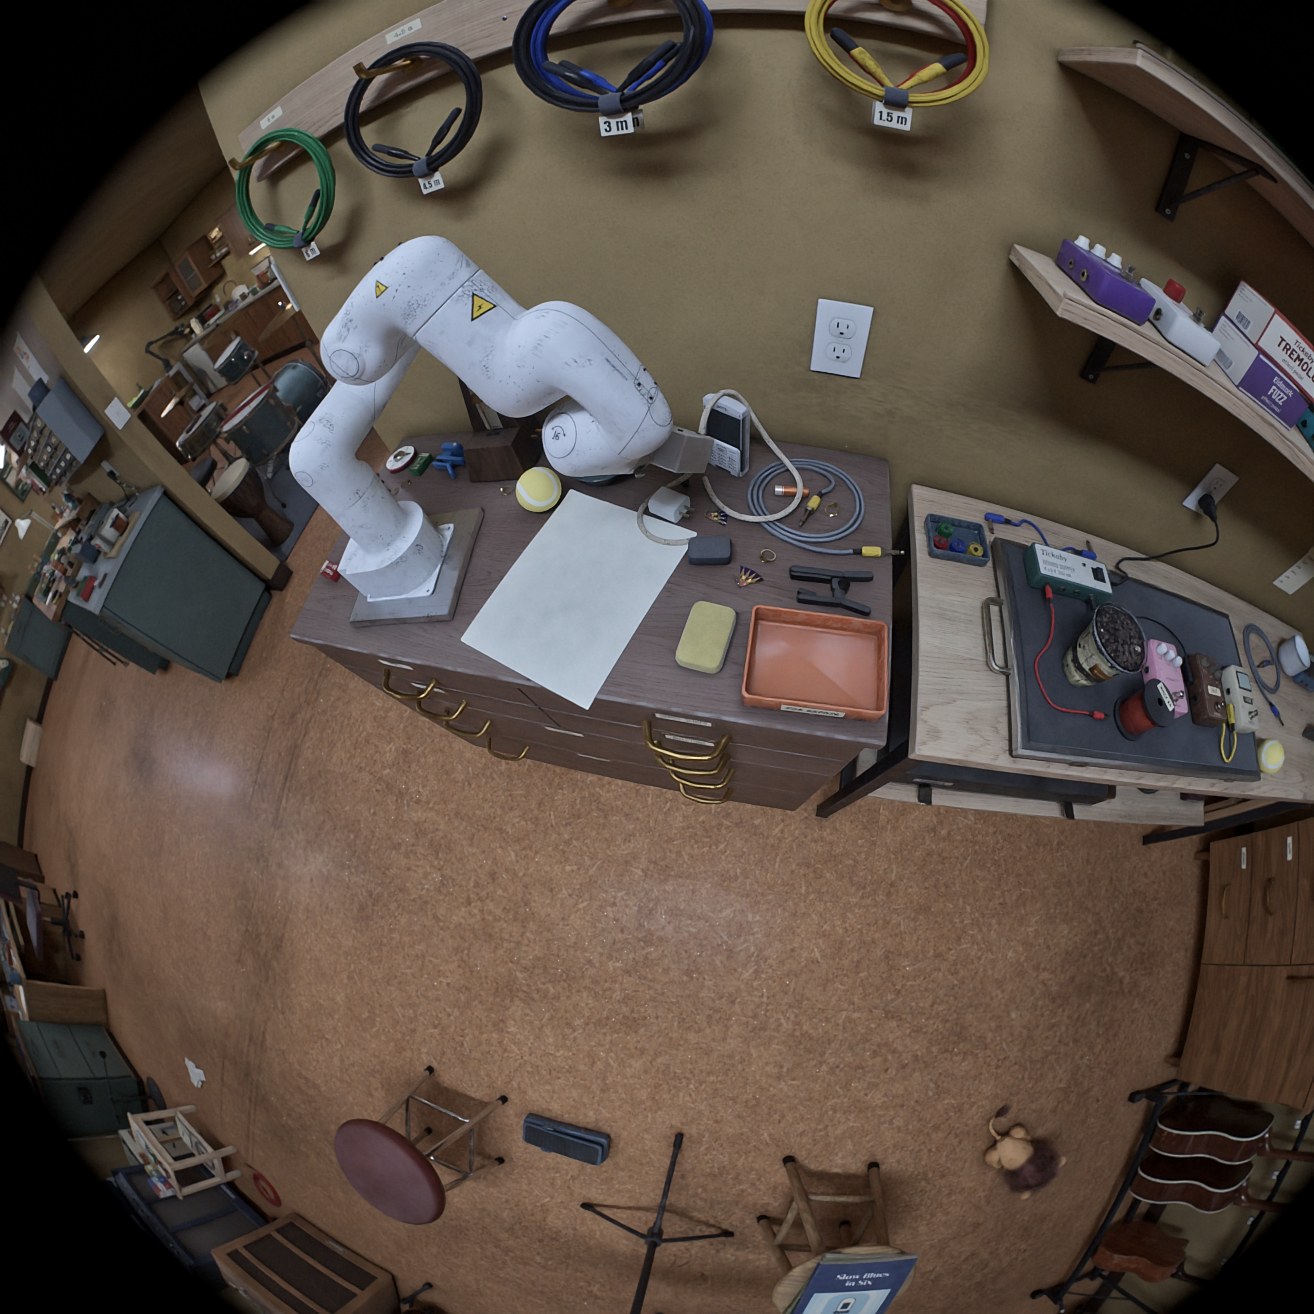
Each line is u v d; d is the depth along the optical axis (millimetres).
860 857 1231
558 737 881
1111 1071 850
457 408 723
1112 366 366
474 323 270
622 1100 988
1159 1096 681
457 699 775
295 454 368
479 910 1206
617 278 480
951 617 623
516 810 1318
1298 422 227
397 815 1316
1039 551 581
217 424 1599
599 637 587
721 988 1115
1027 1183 635
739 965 1138
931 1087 948
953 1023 1022
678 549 631
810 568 595
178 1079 746
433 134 247
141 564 926
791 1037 1051
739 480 677
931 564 658
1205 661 490
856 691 543
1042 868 1168
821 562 616
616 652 578
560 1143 875
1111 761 501
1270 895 645
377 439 2071
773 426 689
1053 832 1205
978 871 1187
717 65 196
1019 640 574
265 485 2077
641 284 487
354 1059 986
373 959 1134
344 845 1276
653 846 1270
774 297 481
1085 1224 542
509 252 438
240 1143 692
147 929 1057
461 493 705
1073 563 572
